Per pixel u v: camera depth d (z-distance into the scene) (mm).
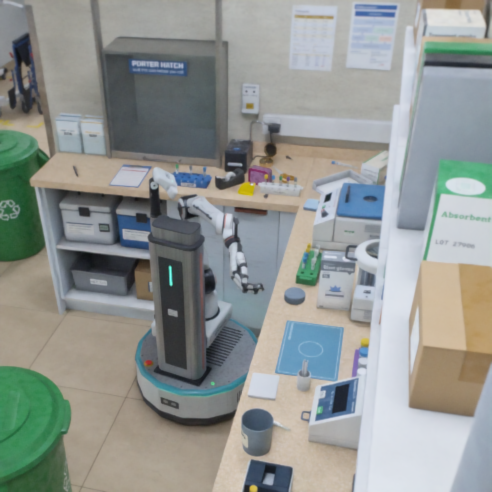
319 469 1953
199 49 3309
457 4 2227
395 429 951
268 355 2356
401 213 1362
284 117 3502
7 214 4352
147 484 3059
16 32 7891
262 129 3624
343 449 2009
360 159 3558
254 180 3375
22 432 2325
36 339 3913
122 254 3739
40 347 3854
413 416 969
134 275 4105
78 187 3472
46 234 3743
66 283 4044
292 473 1900
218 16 3085
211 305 3219
